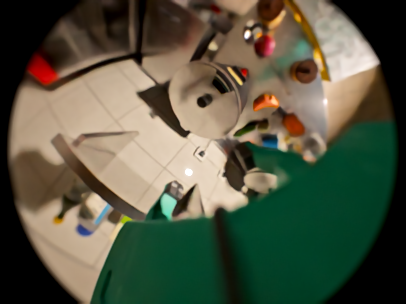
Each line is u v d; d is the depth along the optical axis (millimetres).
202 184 542
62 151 55
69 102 148
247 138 565
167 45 228
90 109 225
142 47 276
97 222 106
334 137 482
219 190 615
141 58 380
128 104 353
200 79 202
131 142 349
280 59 166
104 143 182
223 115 263
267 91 287
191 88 240
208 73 178
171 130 488
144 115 404
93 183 87
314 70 100
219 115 271
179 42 206
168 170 437
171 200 73
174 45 222
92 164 104
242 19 118
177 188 81
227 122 276
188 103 299
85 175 80
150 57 301
